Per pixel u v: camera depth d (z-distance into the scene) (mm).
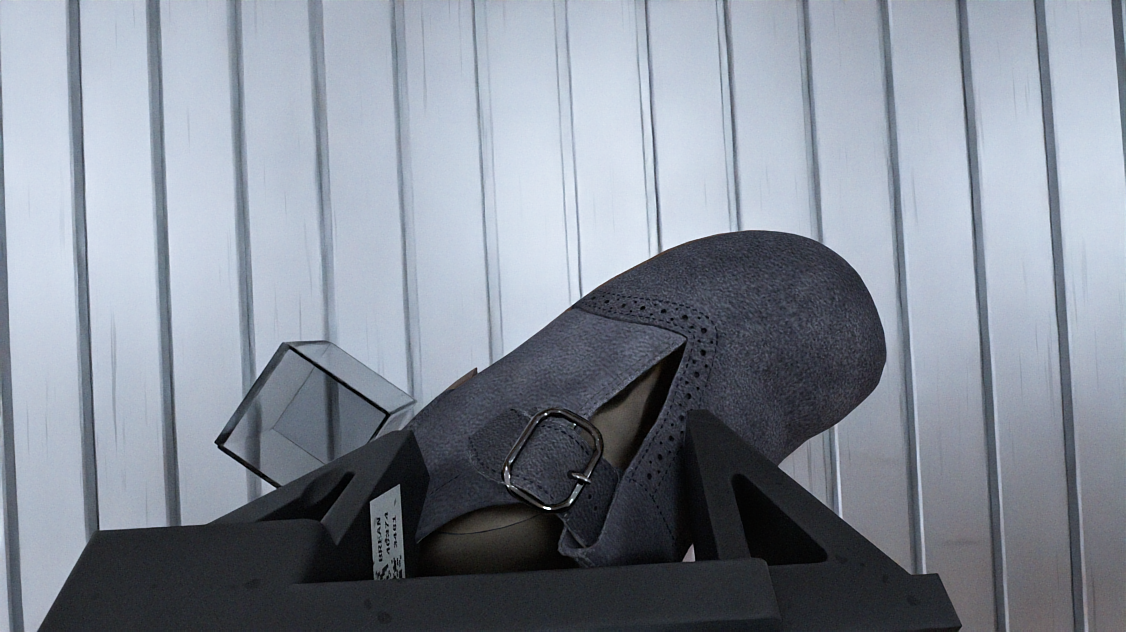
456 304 475
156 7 488
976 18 482
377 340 474
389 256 475
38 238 472
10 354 483
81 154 484
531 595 75
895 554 475
